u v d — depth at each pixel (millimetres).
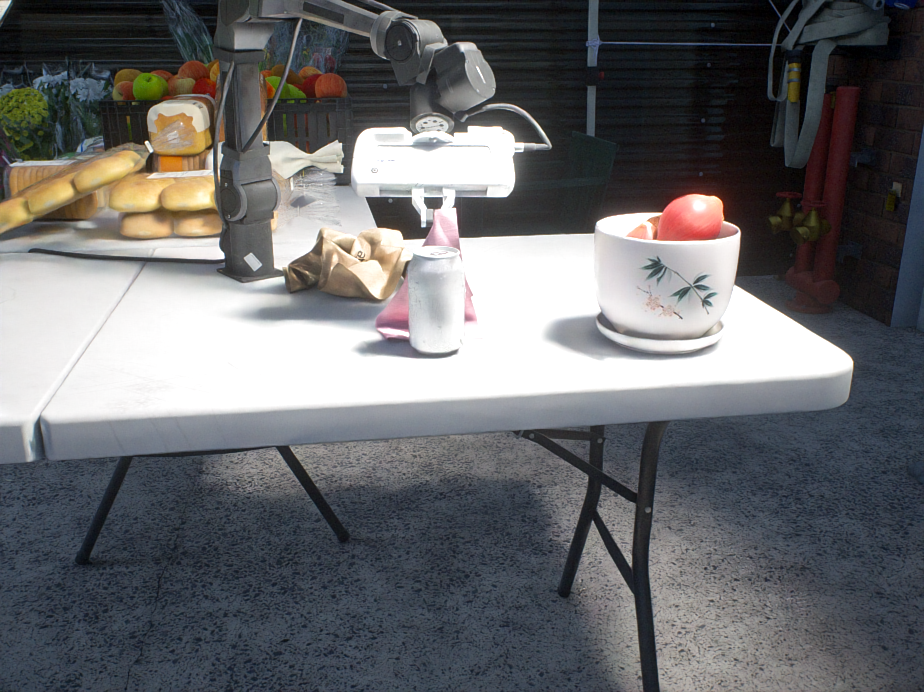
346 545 2071
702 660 1695
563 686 1628
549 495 2292
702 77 3858
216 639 1753
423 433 985
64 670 1669
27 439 921
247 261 1402
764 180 4509
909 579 1943
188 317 1229
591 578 1947
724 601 1869
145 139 2139
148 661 1692
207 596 1886
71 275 1437
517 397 987
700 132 3936
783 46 3611
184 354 1090
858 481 2363
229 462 2467
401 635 1765
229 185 1357
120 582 1933
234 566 1991
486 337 1149
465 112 1143
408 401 970
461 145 1131
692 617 1818
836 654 1711
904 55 3401
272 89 2163
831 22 3328
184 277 1426
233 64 1290
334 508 2231
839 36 3357
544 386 994
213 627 1788
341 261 1320
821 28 3360
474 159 1124
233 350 1103
